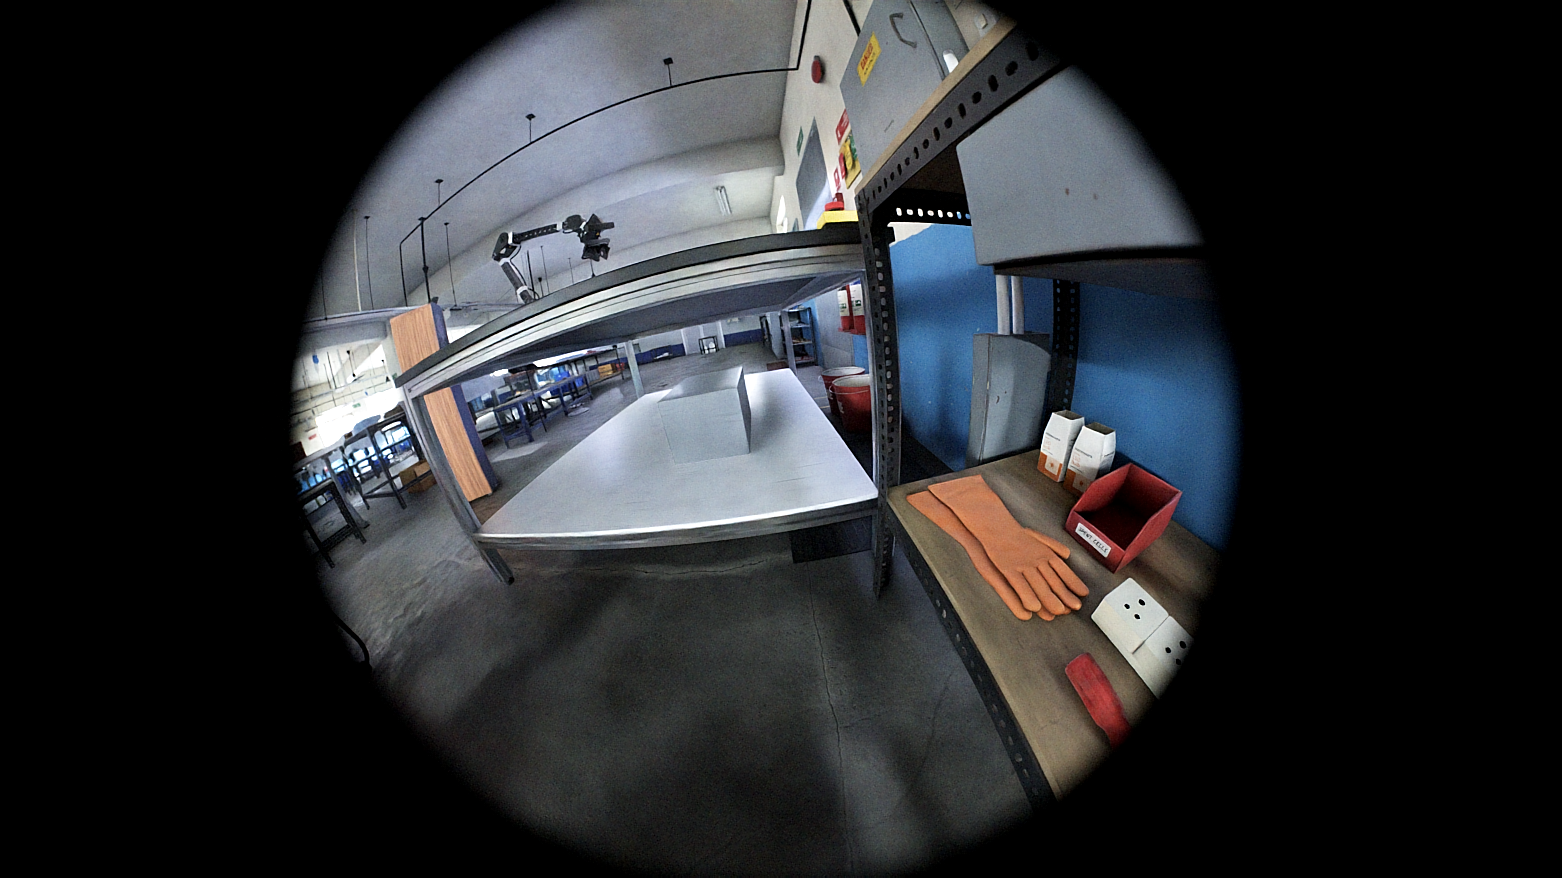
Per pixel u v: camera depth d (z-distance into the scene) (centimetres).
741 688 43.5
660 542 62.2
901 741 28.8
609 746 30.8
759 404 140.4
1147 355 24.3
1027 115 7.1
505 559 83.0
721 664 48.9
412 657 34.5
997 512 35.3
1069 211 8.1
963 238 65.9
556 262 495.9
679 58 118.7
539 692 38.7
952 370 90.3
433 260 242.0
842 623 54.5
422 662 34.6
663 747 32.0
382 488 192.3
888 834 15.2
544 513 70.5
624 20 69.0
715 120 213.7
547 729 31.1
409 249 182.7
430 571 71.5
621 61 105.4
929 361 104.9
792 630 55.1
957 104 11.1
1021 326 46.9
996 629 21.3
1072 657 14.6
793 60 128.2
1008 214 12.2
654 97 158.2
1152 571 16.1
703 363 601.2
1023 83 6.0
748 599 65.0
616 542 62.5
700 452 88.8
